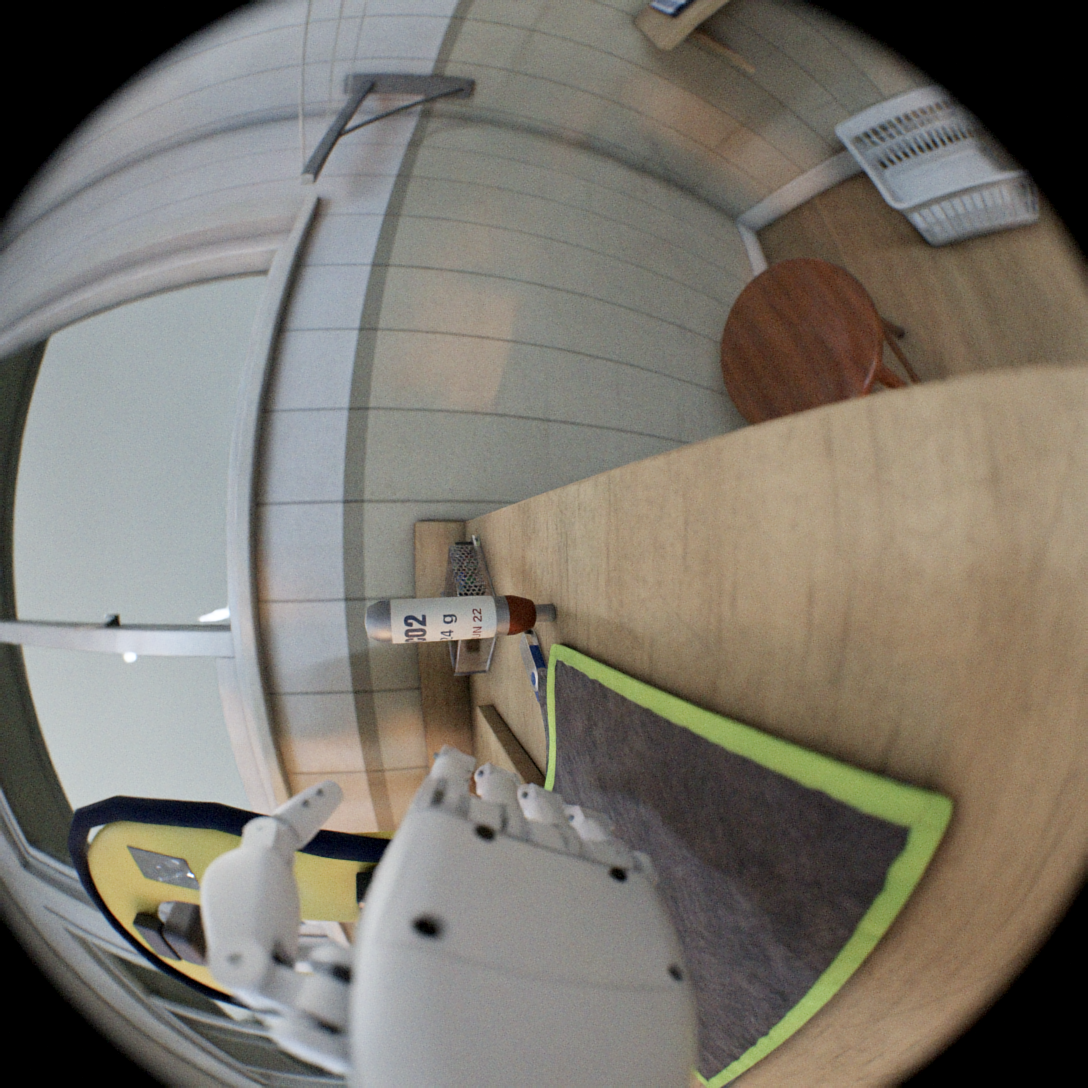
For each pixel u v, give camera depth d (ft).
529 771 0.900
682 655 0.441
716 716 0.358
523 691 1.016
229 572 1.521
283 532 1.506
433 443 1.722
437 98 1.172
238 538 1.355
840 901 0.170
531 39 0.732
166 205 0.889
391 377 1.629
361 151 1.354
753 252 2.544
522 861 0.251
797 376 1.426
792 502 0.293
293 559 1.528
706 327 2.300
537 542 0.890
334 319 1.498
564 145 1.839
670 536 0.460
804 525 0.282
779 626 0.310
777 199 2.005
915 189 0.794
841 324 1.120
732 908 0.280
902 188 0.902
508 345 1.816
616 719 0.538
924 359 1.504
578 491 0.690
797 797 0.246
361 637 1.652
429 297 1.652
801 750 0.255
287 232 1.412
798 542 0.289
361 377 1.579
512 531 1.068
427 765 1.778
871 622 0.221
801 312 1.303
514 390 1.842
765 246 2.543
